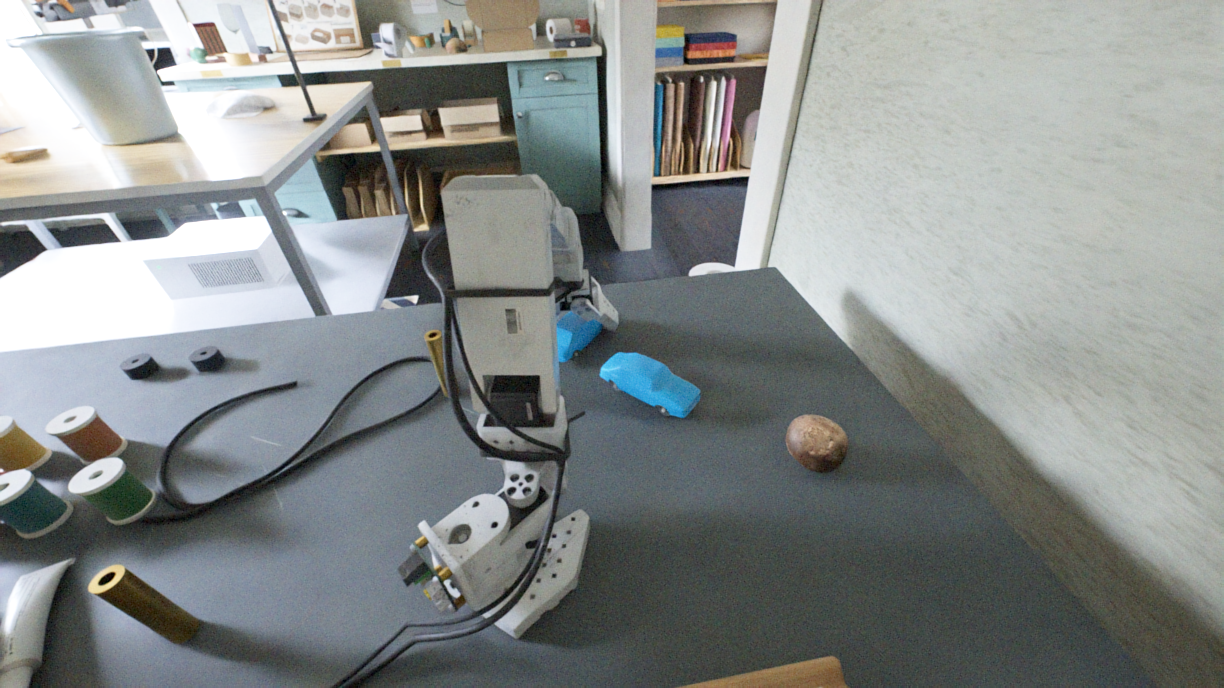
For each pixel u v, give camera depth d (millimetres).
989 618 302
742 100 3256
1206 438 313
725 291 619
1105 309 361
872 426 430
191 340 568
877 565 331
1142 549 356
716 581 326
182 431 445
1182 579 335
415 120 2498
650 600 317
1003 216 432
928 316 533
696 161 3108
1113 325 357
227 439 442
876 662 285
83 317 1768
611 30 2174
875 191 593
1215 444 309
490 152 3204
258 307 1787
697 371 497
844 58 621
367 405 472
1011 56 408
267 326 587
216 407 469
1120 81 335
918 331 551
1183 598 335
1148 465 346
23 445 413
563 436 311
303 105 1744
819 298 747
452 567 258
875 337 627
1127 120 334
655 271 2364
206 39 2290
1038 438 425
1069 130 371
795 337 537
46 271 2072
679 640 298
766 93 799
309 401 479
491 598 306
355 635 305
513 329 266
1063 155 377
